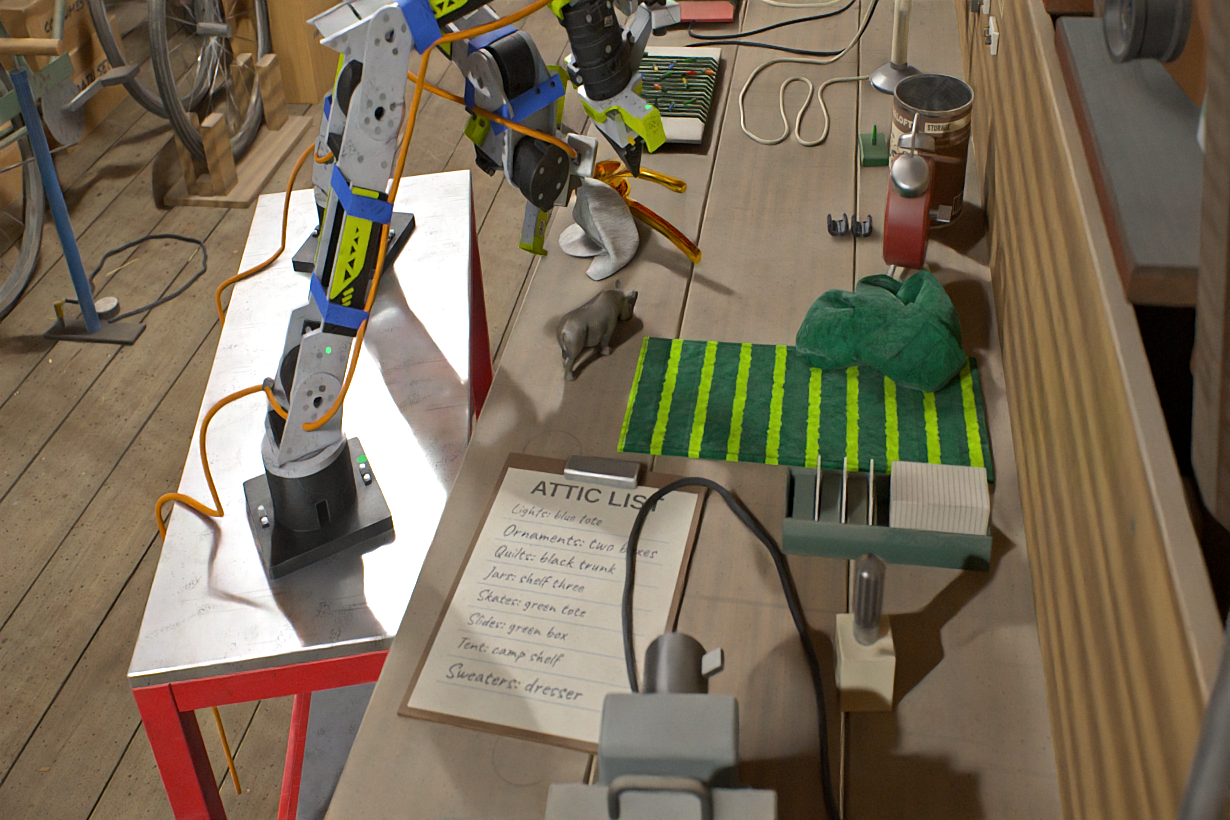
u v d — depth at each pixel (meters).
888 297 1.339
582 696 1.011
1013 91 1.330
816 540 1.114
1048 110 1.101
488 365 2.042
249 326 1.610
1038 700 0.987
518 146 1.313
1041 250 1.105
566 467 1.212
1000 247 1.379
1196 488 0.725
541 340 1.410
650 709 0.821
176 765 1.230
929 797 0.925
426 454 1.389
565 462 1.238
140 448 2.664
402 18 1.113
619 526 1.162
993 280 1.427
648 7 1.275
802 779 0.944
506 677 1.031
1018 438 1.189
